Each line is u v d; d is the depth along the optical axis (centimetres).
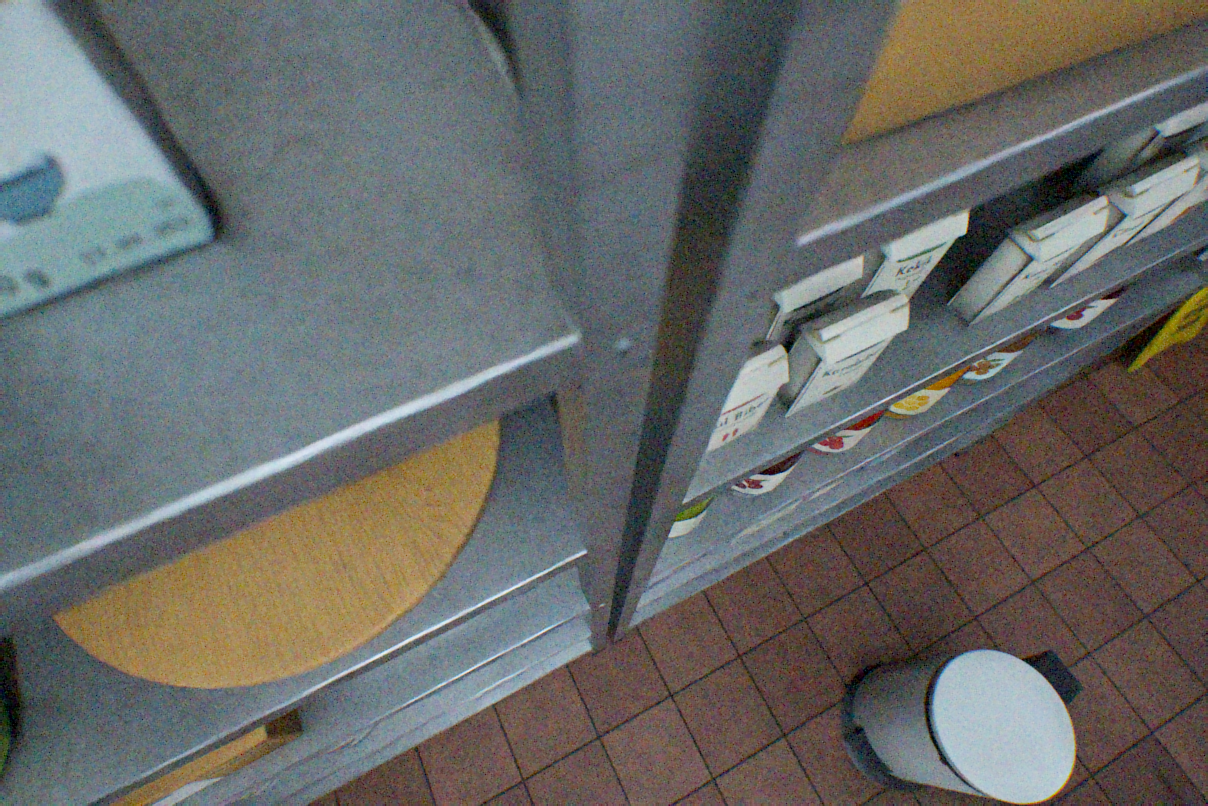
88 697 48.9
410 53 29.2
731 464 57.6
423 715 111.0
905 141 26.8
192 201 22.7
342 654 49.2
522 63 15.3
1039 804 148.2
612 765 151.3
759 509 91.7
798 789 149.2
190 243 23.8
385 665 82.3
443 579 52.9
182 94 27.9
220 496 20.1
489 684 113.2
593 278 19.4
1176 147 65.0
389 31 29.9
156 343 22.3
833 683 159.4
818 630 164.9
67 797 46.0
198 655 48.6
